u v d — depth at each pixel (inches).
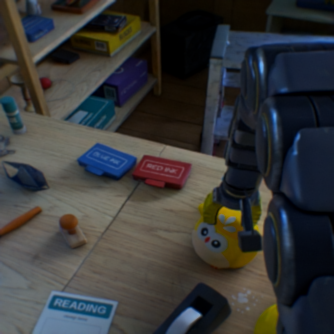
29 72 49.87
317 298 6.43
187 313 24.03
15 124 37.80
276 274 7.00
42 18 53.77
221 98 61.95
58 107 60.96
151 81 86.13
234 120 16.11
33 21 53.22
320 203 6.70
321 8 75.89
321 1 74.57
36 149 37.31
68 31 54.23
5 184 34.39
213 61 46.75
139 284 27.92
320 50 9.12
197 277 28.24
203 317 25.43
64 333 25.56
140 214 32.05
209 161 36.00
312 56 8.82
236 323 25.99
